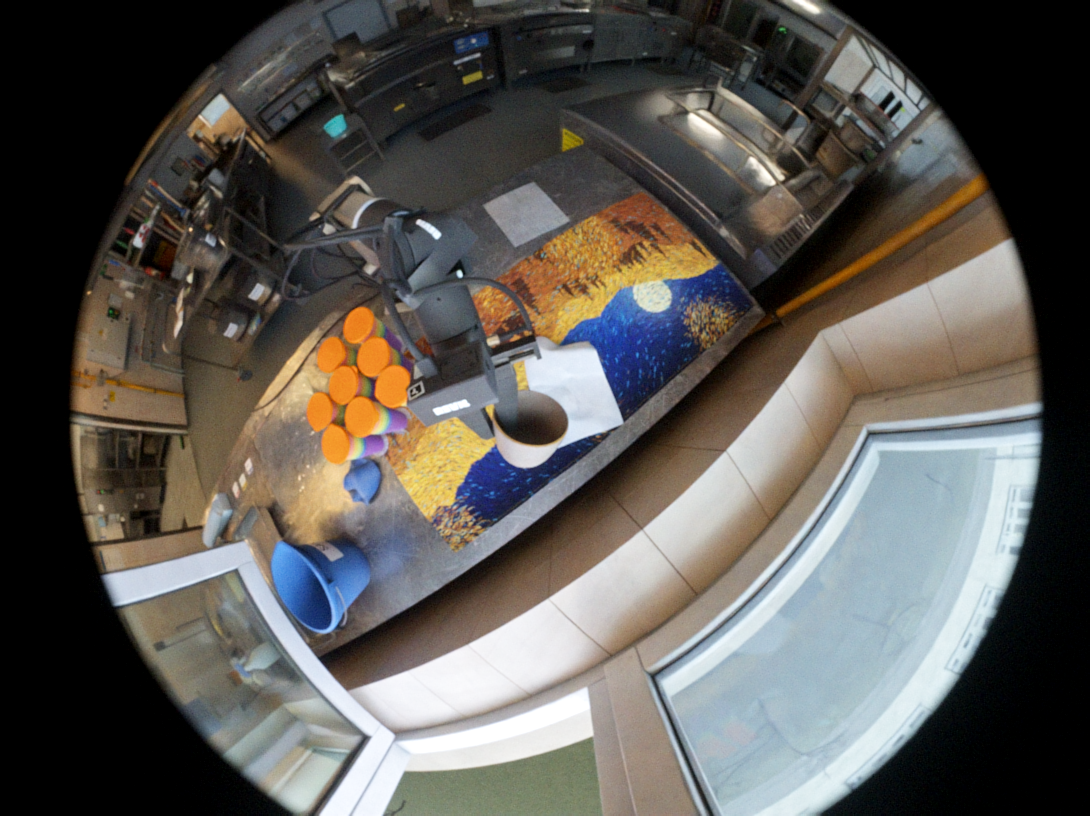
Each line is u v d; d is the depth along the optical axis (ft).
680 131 2.326
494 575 2.623
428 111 5.331
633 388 2.186
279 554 1.411
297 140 6.274
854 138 1.749
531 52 4.619
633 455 3.215
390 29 4.851
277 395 2.168
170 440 4.805
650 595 1.501
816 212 2.101
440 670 1.426
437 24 2.980
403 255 0.634
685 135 2.318
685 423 2.753
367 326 1.661
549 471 2.123
